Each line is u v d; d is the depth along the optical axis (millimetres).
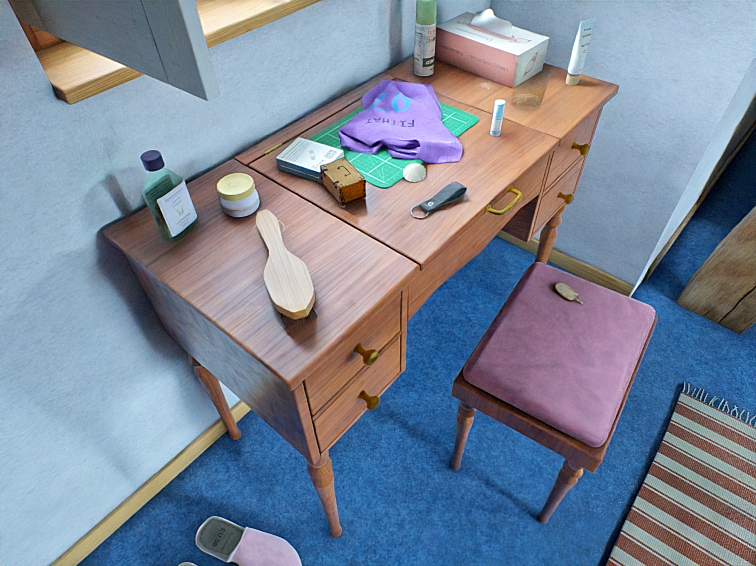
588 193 1559
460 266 946
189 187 913
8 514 987
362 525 1231
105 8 557
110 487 1169
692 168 1321
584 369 977
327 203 874
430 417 1415
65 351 911
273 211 863
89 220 830
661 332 1589
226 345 785
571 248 1720
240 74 916
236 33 839
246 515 1253
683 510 1231
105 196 831
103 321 942
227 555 1180
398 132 971
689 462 1309
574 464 976
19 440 927
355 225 835
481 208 855
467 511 1246
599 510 1241
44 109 707
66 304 869
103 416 1051
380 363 872
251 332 692
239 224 842
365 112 1029
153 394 1132
